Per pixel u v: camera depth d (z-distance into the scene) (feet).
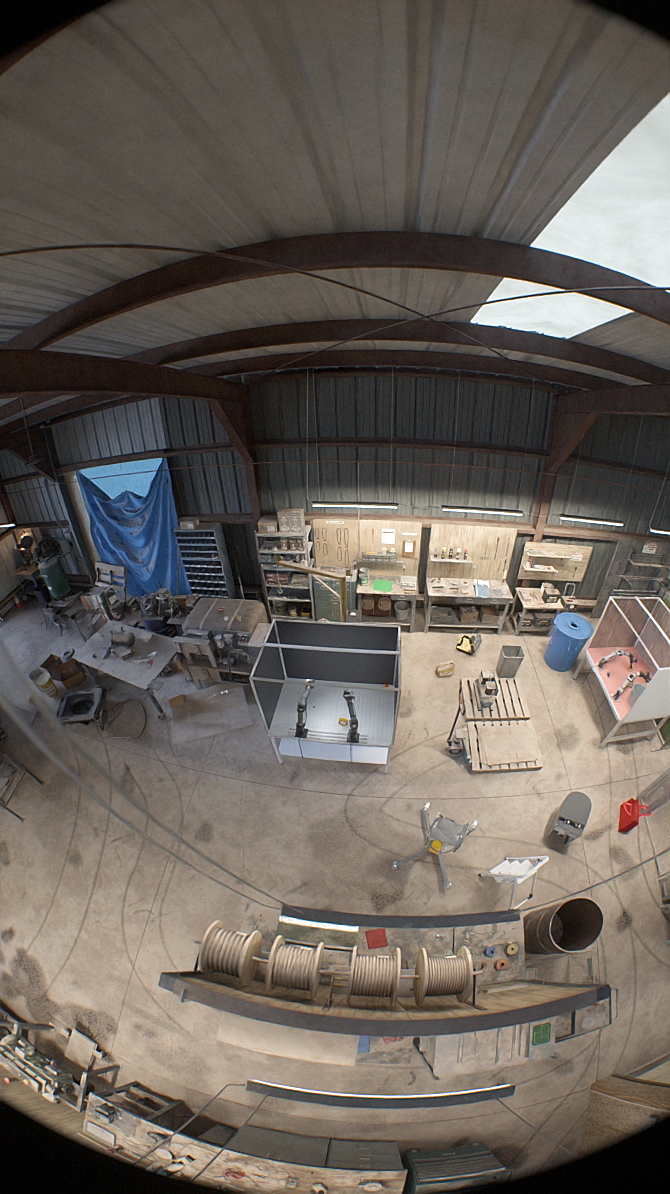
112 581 23.321
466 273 4.874
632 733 13.624
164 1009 4.543
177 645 15.709
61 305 4.103
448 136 1.457
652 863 7.880
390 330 8.333
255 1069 3.056
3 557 22.376
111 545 21.614
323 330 8.501
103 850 9.609
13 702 15.273
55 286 3.339
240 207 2.777
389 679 14.680
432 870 9.989
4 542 22.456
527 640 20.268
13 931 4.823
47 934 5.505
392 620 21.419
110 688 17.286
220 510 20.961
